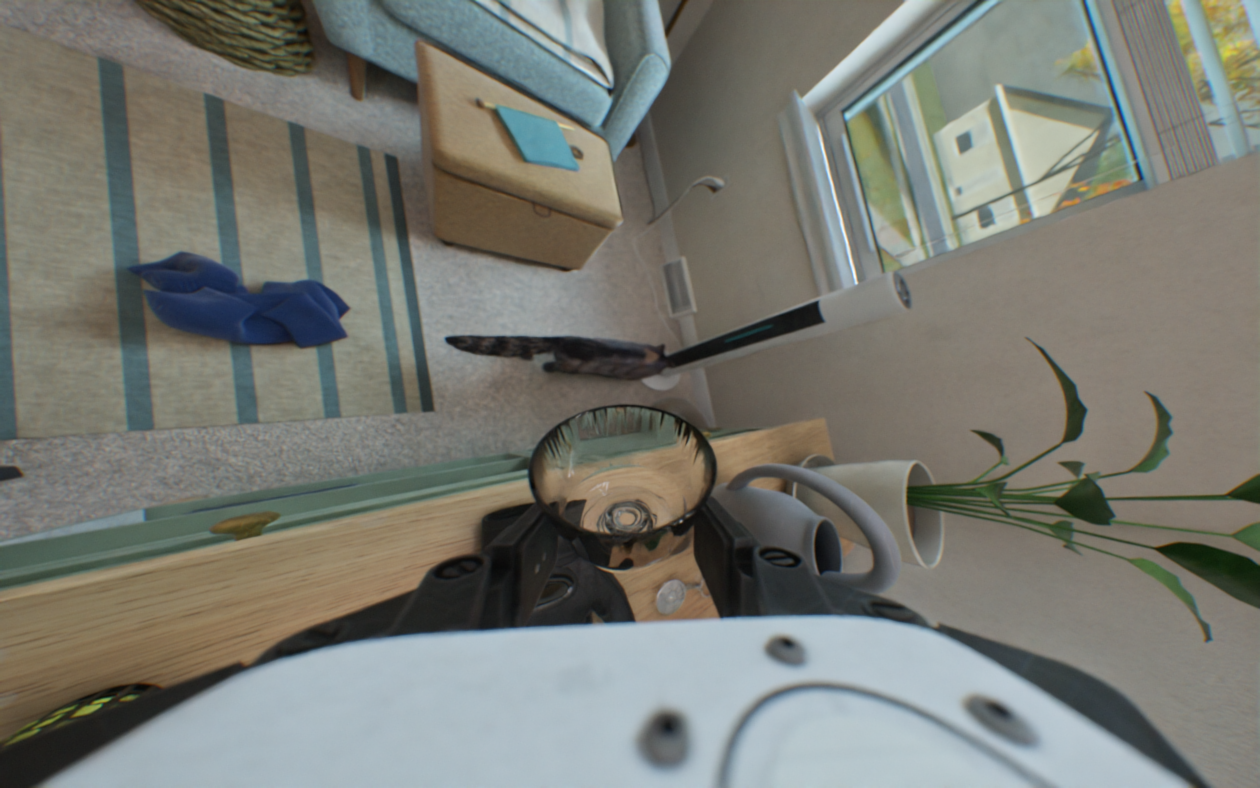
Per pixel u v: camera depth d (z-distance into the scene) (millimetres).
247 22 671
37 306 535
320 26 856
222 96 718
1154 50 535
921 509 456
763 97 1077
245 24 678
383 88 924
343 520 192
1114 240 576
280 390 690
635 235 1467
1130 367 578
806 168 978
